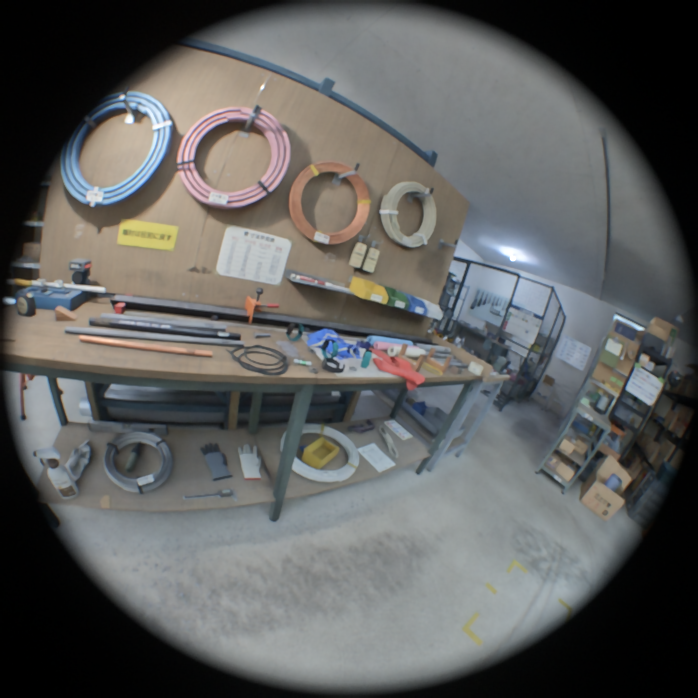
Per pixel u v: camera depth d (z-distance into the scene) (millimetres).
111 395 1003
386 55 844
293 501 1128
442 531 1136
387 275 1377
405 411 2128
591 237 1857
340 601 649
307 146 842
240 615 469
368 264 1243
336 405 1699
